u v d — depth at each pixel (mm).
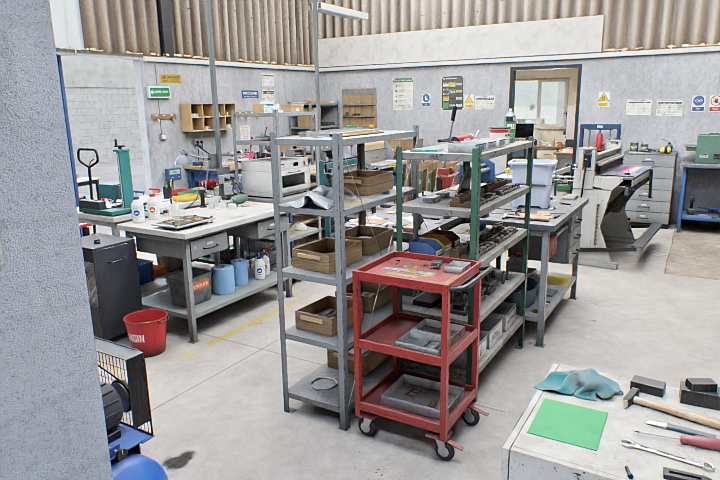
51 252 1241
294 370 3627
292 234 5316
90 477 1383
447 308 2478
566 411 1627
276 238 2918
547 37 7988
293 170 5209
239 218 4331
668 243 6619
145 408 2067
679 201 7575
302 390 3125
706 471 1359
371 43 9375
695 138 7336
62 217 1254
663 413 1612
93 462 1386
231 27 8257
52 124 1213
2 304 1164
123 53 6733
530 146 3552
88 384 1352
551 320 4375
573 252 4528
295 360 3768
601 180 5556
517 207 4313
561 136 11617
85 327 1329
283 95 9307
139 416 2047
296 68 9459
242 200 4951
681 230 7252
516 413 3086
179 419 3084
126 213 4340
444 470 2620
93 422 1374
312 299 4934
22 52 1146
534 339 4034
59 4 6065
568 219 4038
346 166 6264
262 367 3676
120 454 1861
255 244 5730
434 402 2831
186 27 7546
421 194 4228
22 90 1154
